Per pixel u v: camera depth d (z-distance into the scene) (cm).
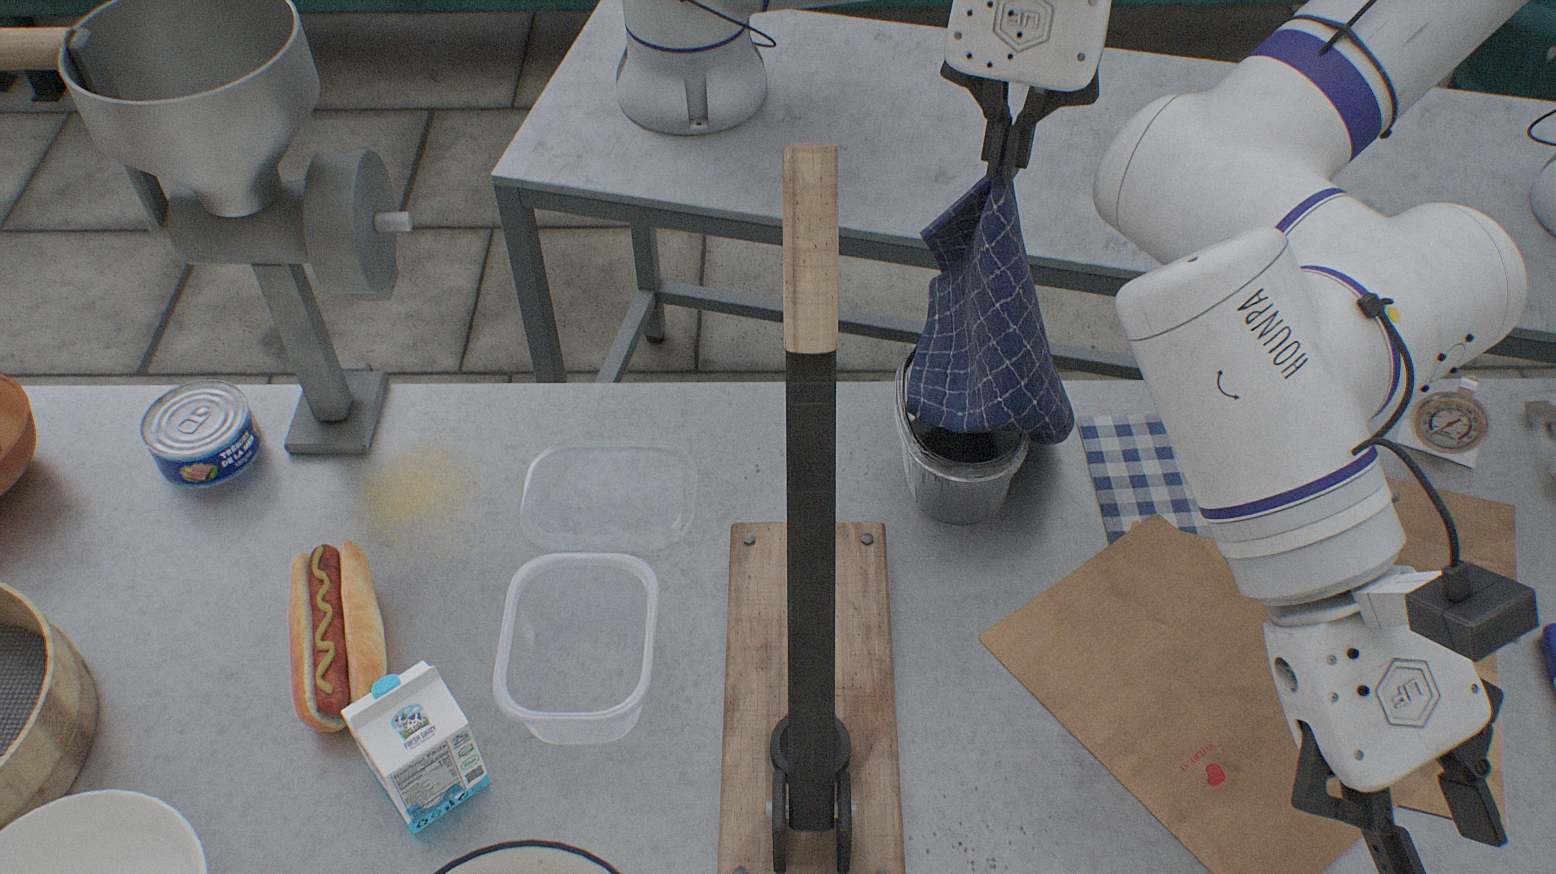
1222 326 70.3
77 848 85.0
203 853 87.7
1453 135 167.7
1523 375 235.9
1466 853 86.4
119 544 104.8
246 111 83.5
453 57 308.1
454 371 240.5
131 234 267.4
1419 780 89.5
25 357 244.5
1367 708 72.6
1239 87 85.4
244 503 107.4
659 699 94.9
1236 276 70.0
